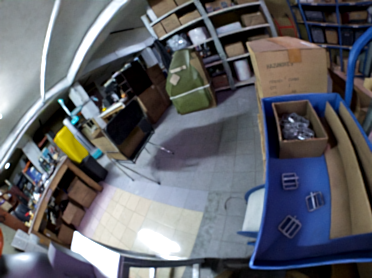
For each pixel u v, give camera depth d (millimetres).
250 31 1732
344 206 63
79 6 649
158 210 1129
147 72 2607
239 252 587
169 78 1903
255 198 447
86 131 3746
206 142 1556
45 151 2415
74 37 1363
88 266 169
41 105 1931
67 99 3997
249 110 1617
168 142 1934
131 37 4031
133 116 1169
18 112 1076
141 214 1164
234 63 1990
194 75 1804
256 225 349
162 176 1461
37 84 1374
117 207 1370
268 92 404
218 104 2103
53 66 1554
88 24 1333
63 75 2487
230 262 554
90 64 3486
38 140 3130
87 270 152
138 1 1223
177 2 1318
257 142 1195
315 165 154
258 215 372
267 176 150
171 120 2451
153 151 1941
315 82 279
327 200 99
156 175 1518
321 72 238
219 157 1297
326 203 97
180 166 1455
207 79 1865
